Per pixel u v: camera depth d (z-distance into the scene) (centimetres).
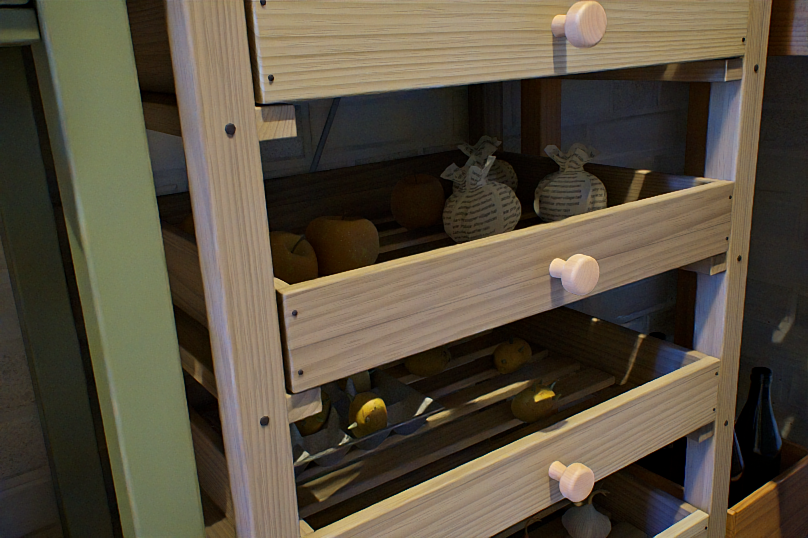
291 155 93.6
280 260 63.0
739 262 79.2
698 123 129.9
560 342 98.7
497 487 64.6
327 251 67.6
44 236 73.9
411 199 84.9
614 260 67.1
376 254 69.9
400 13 49.2
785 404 137.5
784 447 115.2
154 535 49.9
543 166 94.5
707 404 81.2
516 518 66.9
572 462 69.9
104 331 45.2
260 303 48.0
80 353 78.4
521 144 110.2
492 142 92.1
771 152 129.7
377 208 98.1
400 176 99.1
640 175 82.8
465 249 56.8
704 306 81.5
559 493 69.7
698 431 82.5
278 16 44.5
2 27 39.5
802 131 124.3
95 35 41.5
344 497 71.6
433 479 61.5
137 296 45.8
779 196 130.2
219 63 43.3
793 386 135.0
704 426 82.6
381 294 53.1
